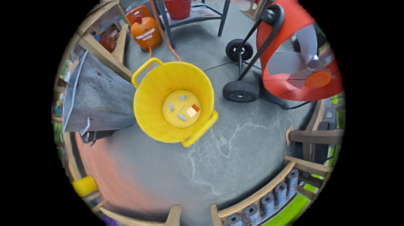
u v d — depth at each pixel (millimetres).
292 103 561
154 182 452
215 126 525
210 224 368
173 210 353
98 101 182
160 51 610
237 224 207
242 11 801
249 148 503
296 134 411
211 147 505
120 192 398
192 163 486
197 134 233
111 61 303
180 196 438
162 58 596
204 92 392
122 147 485
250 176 467
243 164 485
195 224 368
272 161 481
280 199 236
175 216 291
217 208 387
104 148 471
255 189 444
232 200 432
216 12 458
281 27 102
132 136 503
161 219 367
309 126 340
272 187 312
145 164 474
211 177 471
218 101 549
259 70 546
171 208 377
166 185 453
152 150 493
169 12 356
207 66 585
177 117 523
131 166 464
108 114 232
